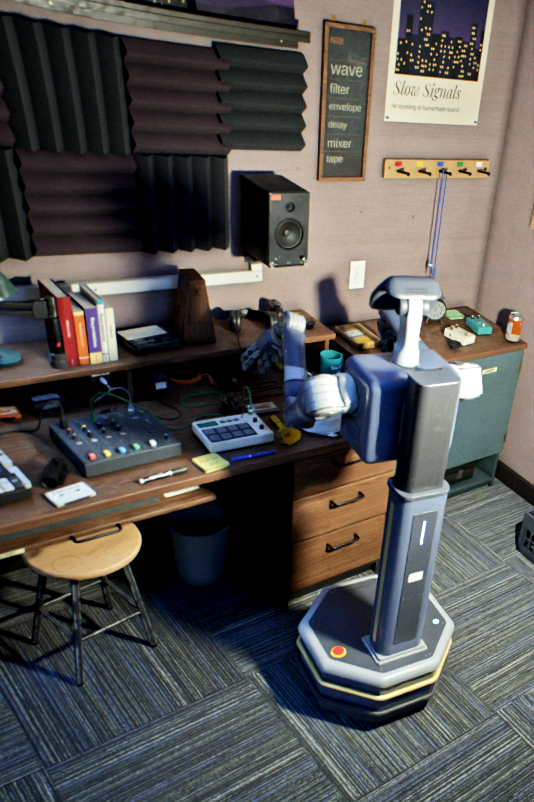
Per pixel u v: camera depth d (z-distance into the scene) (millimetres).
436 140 3241
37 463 2319
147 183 2541
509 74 3322
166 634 2856
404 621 2546
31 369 2442
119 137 2428
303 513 2830
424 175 3264
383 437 2225
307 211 2746
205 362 2986
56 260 2518
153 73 2408
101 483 2304
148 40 2376
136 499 2312
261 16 2512
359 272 3306
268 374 3012
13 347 2521
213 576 3078
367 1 2764
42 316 2243
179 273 2705
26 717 2490
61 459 2296
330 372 3028
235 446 2562
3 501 2144
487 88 3282
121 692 2626
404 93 3034
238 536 3169
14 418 2465
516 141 3433
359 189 3113
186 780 2421
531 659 3113
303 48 2696
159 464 2430
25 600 2857
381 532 3188
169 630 2873
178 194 2640
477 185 3507
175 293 2828
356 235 3211
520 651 3136
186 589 3051
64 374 2466
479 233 3660
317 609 2739
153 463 2428
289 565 2926
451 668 2992
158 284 2742
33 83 2245
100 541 2527
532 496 3969
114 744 2471
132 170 2501
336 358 3073
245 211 2757
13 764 2363
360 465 2899
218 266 2883
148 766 2434
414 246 3440
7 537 2208
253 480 2931
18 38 2192
